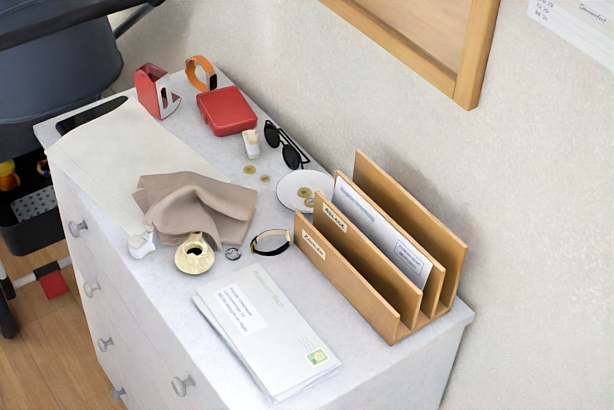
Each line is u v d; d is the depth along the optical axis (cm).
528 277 108.6
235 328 113.6
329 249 118.5
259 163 141.9
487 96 101.6
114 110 149.3
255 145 140.7
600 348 101.1
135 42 203.9
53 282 211.5
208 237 127.2
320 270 123.9
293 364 109.7
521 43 92.7
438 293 112.9
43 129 146.2
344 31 122.9
